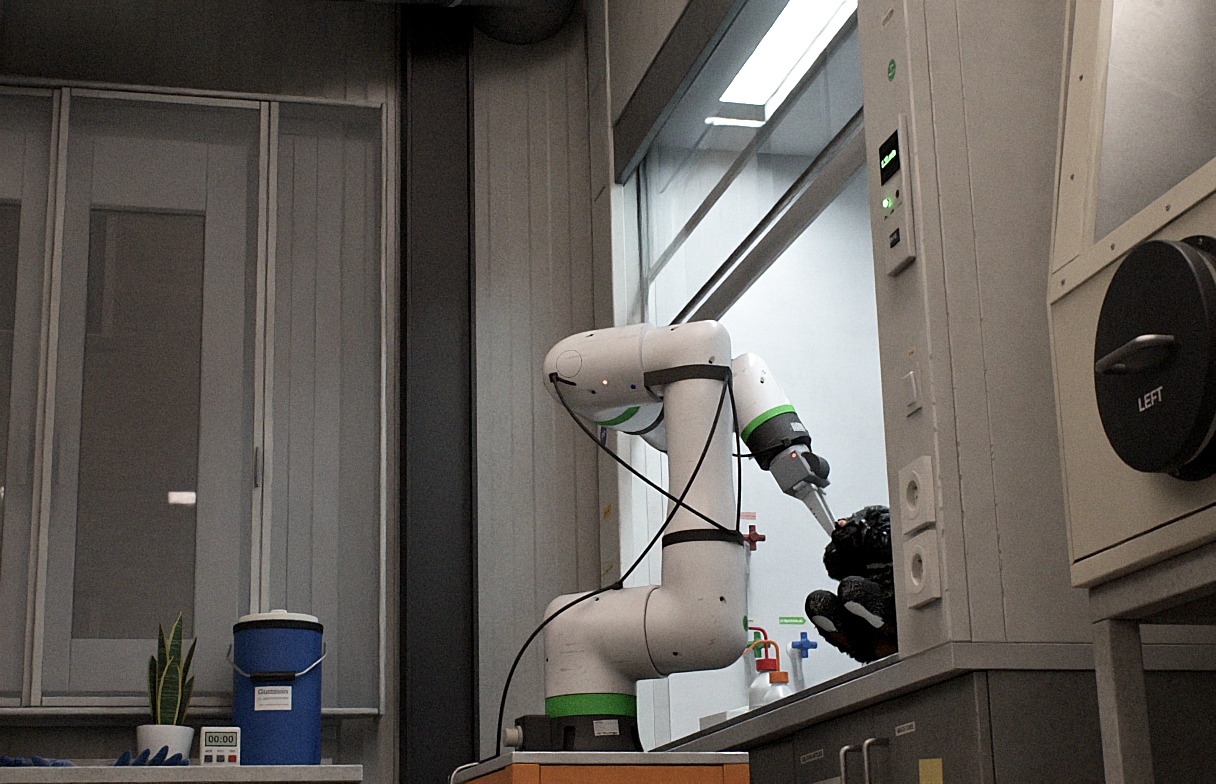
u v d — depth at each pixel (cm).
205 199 423.6
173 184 422.8
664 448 338.4
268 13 448.6
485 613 424.3
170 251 418.7
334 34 451.1
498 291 444.3
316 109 435.0
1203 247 200.8
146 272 416.3
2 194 414.7
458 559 418.9
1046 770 243.1
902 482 257.9
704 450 284.6
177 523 404.1
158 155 423.6
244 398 414.3
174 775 347.3
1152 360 200.3
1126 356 199.4
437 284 433.9
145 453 406.3
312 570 408.2
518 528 431.0
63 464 401.8
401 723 410.8
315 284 424.5
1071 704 246.2
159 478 405.7
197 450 409.0
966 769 245.4
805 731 302.9
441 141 442.9
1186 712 249.7
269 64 445.4
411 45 444.1
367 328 424.7
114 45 437.9
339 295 425.1
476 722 407.7
